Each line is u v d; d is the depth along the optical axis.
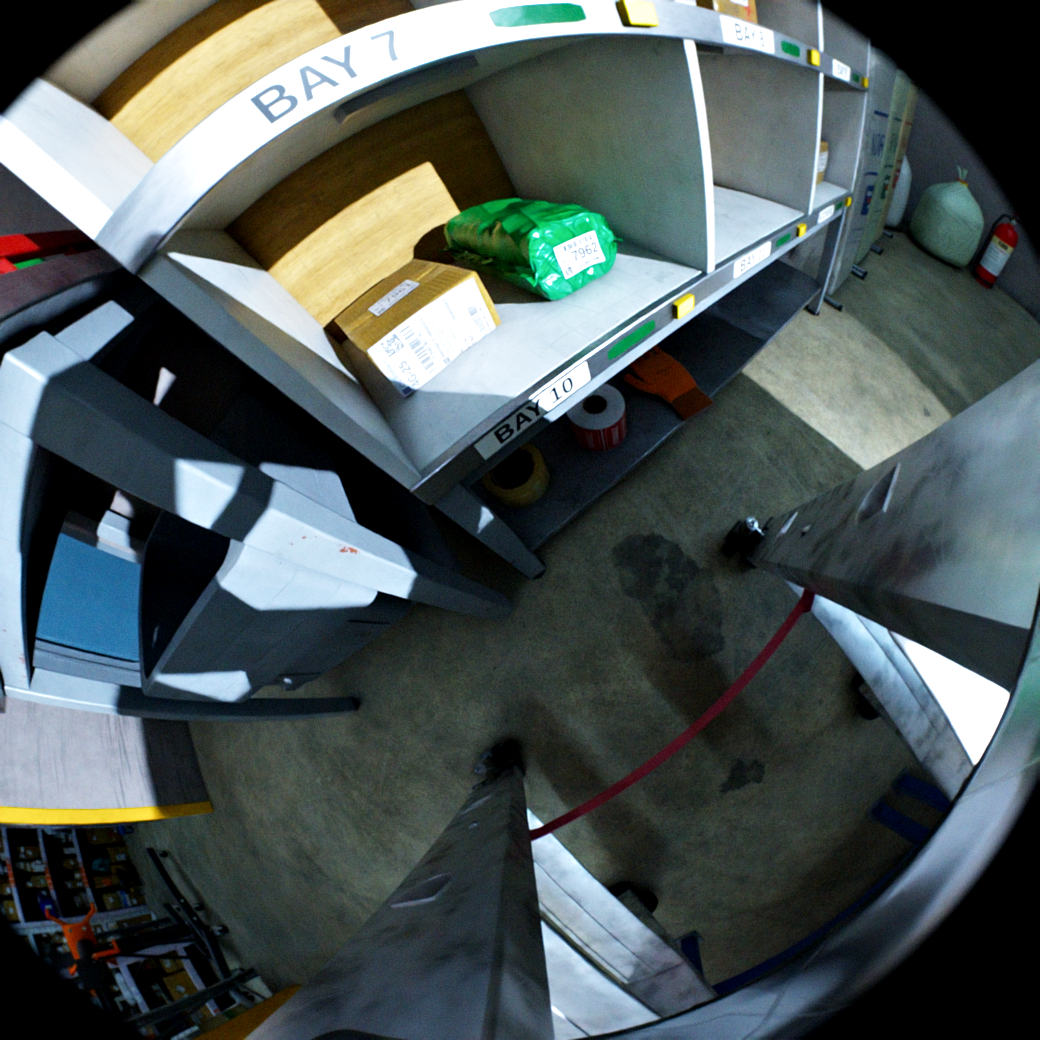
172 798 0.652
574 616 0.616
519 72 0.142
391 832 0.552
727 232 0.266
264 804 0.702
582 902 0.191
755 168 0.222
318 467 0.442
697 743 0.423
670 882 0.298
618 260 0.314
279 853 0.605
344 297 0.424
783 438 0.532
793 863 0.191
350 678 0.756
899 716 0.115
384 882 0.487
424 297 0.292
